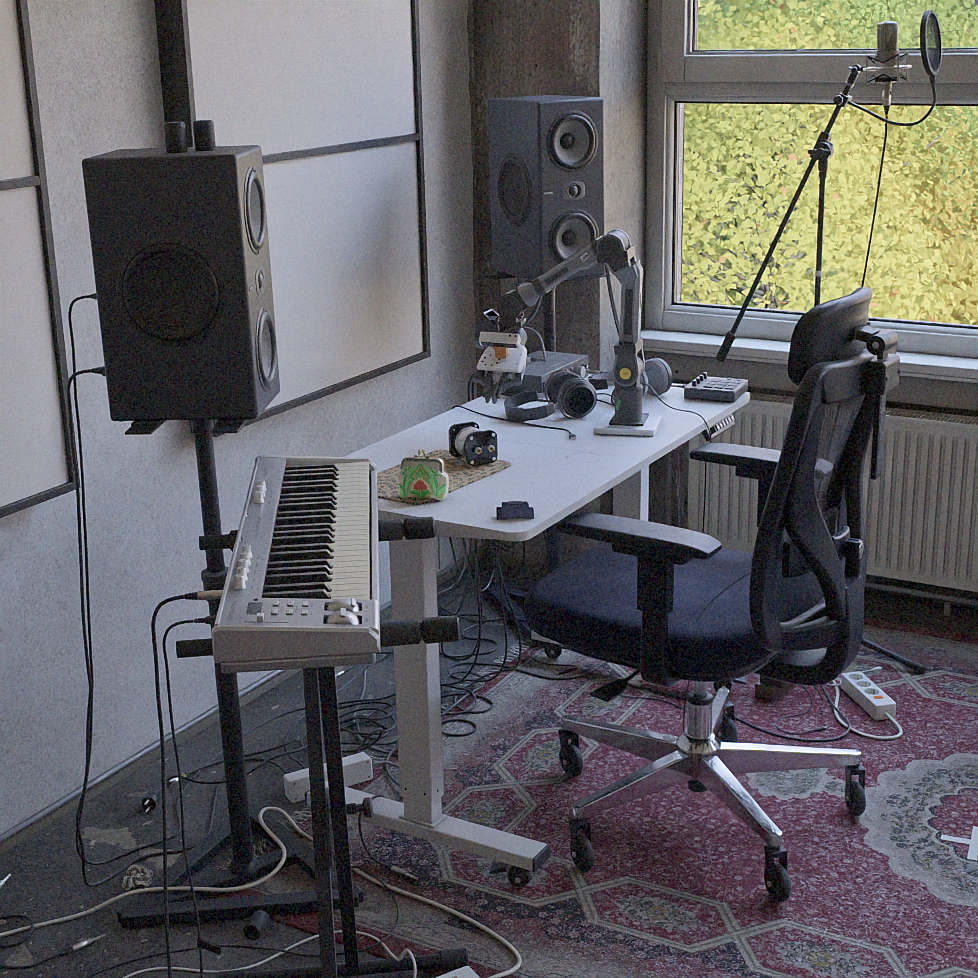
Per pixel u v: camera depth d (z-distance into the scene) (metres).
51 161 3.159
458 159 4.549
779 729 3.760
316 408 4.092
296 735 3.787
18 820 3.334
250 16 3.534
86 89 3.216
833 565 2.934
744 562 3.324
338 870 2.558
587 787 3.506
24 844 3.328
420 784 3.156
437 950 2.910
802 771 3.556
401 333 4.276
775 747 3.334
